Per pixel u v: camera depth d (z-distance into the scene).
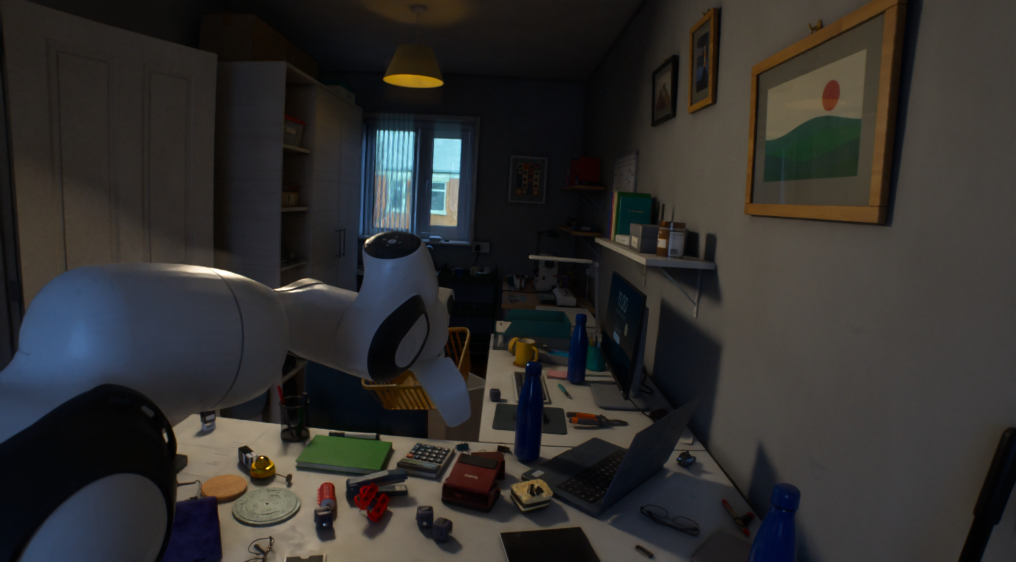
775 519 0.720
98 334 0.266
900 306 0.748
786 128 1.102
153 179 1.988
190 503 0.815
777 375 1.114
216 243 2.497
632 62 2.725
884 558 0.733
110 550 0.208
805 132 1.024
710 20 1.538
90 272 0.283
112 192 1.853
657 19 2.243
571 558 0.925
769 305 1.176
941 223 0.677
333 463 1.204
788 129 1.093
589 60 3.689
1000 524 0.569
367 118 4.506
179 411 0.329
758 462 1.159
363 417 1.528
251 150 2.431
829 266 0.945
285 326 0.404
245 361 0.355
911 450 0.702
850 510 0.819
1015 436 0.541
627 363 1.565
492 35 3.255
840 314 0.901
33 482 0.193
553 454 1.368
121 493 0.217
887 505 0.738
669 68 2.001
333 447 1.284
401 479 1.129
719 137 1.524
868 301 0.825
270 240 2.489
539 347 2.327
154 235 2.021
